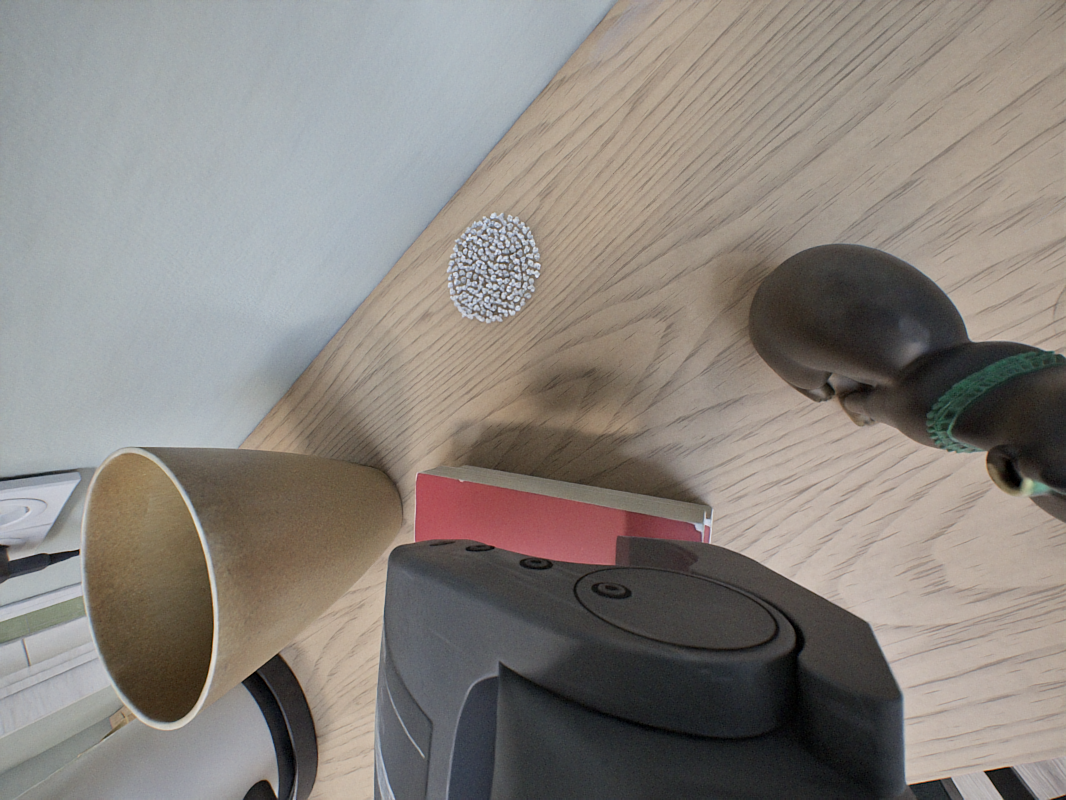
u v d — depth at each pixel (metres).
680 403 0.237
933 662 0.192
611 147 0.249
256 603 0.197
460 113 0.255
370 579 0.359
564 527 0.218
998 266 0.177
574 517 0.215
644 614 0.071
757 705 0.058
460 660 0.080
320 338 0.366
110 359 0.268
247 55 0.178
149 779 0.319
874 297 0.121
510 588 0.080
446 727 0.081
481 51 0.230
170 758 0.332
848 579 0.205
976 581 0.185
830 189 0.202
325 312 0.341
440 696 0.083
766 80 0.212
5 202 0.176
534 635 0.067
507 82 0.254
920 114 0.187
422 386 0.323
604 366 0.257
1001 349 0.101
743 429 0.223
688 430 0.236
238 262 0.259
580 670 0.062
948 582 0.189
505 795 0.056
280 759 0.378
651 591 0.082
